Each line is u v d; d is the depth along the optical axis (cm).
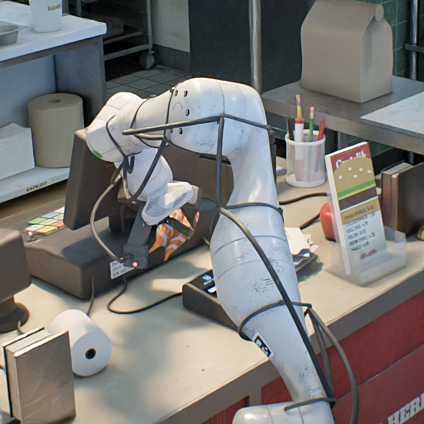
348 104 247.3
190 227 191.2
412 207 203.4
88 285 185.5
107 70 646.6
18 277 177.4
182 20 629.1
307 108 246.0
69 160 362.3
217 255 124.8
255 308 119.8
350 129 238.0
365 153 192.0
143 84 617.1
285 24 460.3
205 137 133.5
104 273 187.7
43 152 361.7
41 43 337.8
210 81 135.6
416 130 229.0
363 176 191.7
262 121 135.1
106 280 188.4
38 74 373.3
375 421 196.6
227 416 167.6
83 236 194.5
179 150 198.5
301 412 112.4
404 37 466.4
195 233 202.5
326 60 252.5
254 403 170.3
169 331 175.8
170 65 646.5
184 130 134.0
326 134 449.1
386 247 194.8
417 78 467.9
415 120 234.9
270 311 119.1
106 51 686.5
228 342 171.8
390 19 456.9
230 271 122.3
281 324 118.4
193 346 171.1
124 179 154.5
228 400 162.2
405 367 199.9
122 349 171.2
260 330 119.8
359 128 236.1
